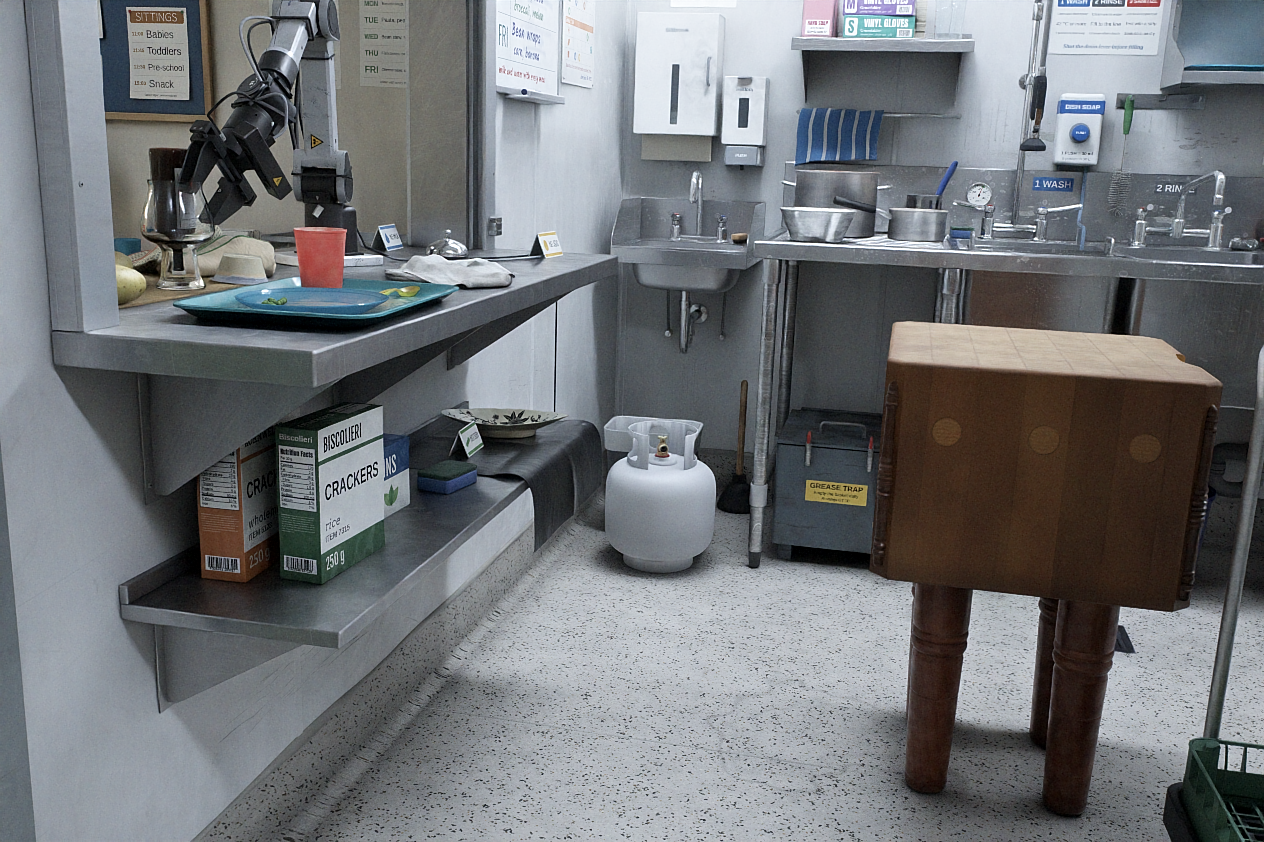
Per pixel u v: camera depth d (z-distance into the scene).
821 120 3.521
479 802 2.034
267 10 3.198
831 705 2.442
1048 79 3.423
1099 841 1.987
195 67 3.270
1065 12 3.372
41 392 1.274
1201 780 1.754
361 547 1.606
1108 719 2.427
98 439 1.372
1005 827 2.017
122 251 3.108
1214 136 3.355
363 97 3.188
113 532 1.413
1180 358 2.032
